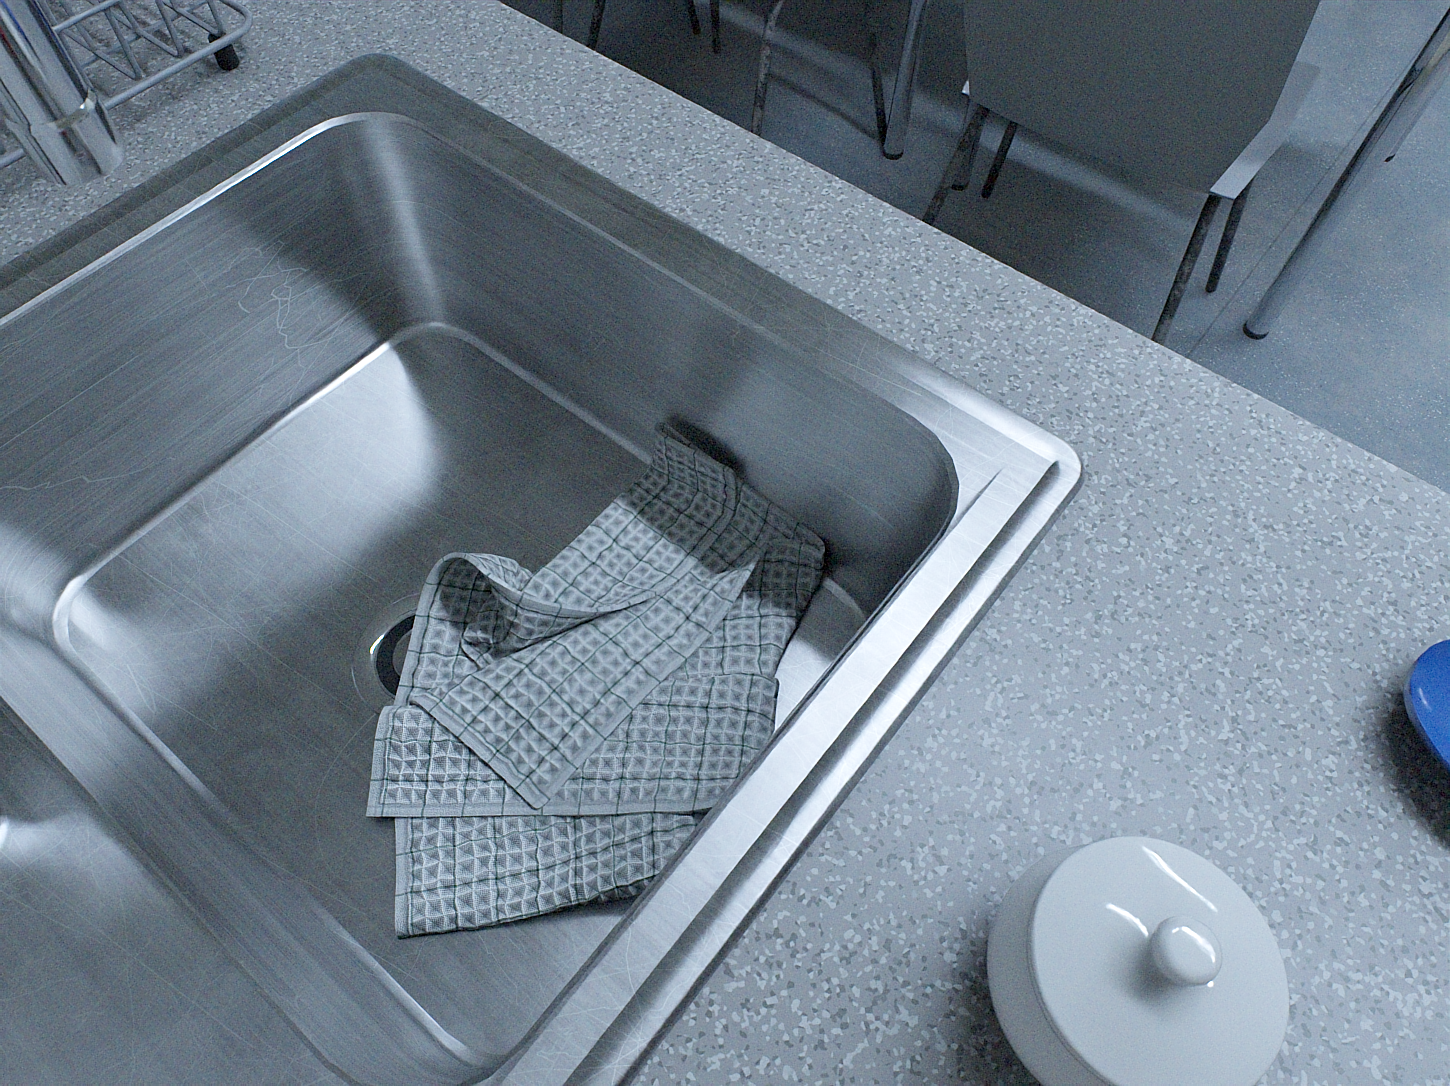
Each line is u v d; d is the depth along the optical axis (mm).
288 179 629
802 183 604
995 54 1259
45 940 377
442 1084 411
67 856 393
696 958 372
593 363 675
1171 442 503
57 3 699
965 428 504
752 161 615
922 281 562
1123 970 304
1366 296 1812
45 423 587
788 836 396
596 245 587
